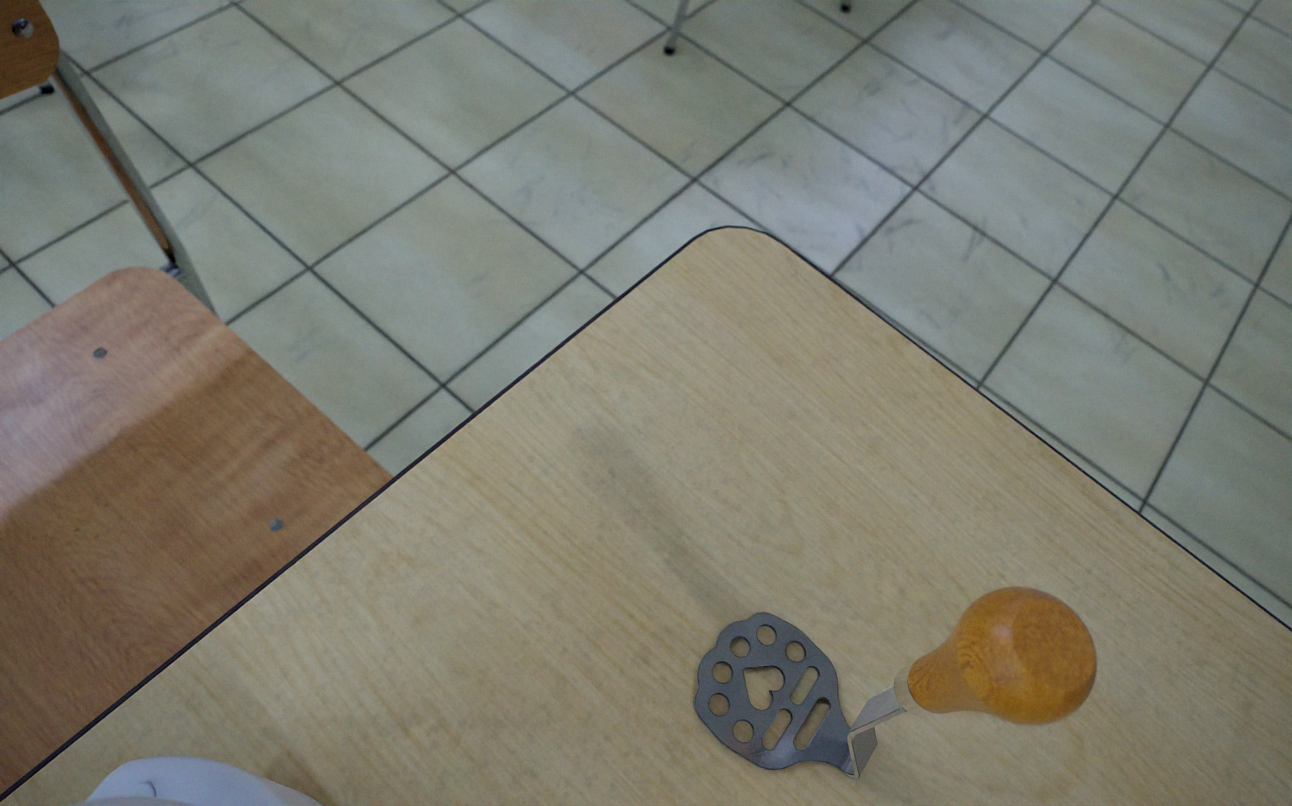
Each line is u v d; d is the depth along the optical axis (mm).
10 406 635
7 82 549
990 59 1778
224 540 605
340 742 287
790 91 1634
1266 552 1241
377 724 291
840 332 406
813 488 361
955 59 1761
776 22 1743
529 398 365
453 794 283
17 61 545
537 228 1373
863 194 1514
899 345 407
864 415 383
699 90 1600
